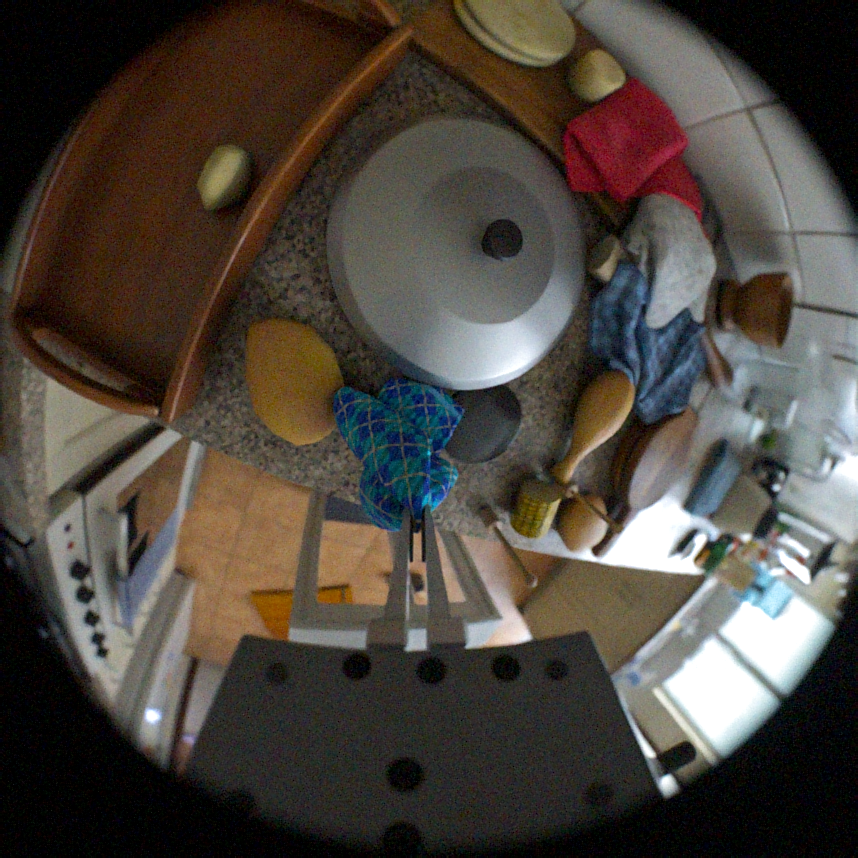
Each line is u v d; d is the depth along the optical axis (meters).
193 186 0.147
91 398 0.125
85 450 0.300
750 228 0.267
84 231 0.123
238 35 0.105
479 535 0.345
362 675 0.058
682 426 0.346
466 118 0.177
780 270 0.275
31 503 0.161
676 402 0.336
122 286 0.151
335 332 0.222
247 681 0.050
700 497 0.516
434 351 0.226
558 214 0.211
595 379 0.293
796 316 0.304
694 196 0.220
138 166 0.124
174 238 0.155
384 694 0.054
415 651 0.067
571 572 1.821
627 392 0.273
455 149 0.174
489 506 0.332
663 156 0.196
